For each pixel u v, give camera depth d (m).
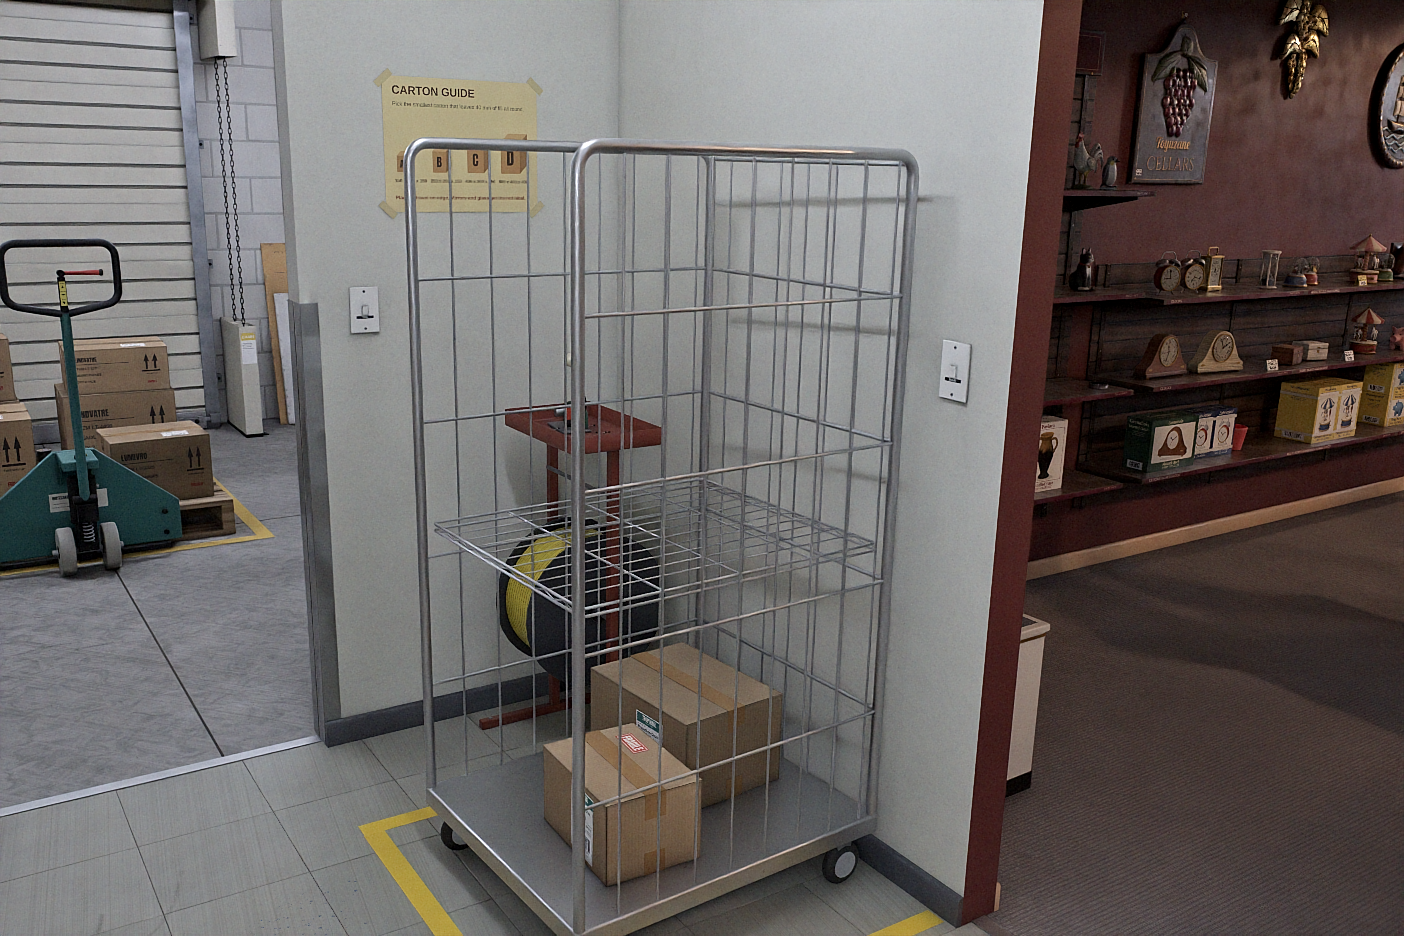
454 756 3.285
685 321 3.224
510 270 3.310
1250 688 3.847
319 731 3.365
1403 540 5.449
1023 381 2.329
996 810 2.586
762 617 3.092
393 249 3.119
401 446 3.251
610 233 3.452
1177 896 2.736
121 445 4.865
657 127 3.223
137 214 6.584
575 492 2.062
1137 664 4.011
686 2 3.042
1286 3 4.864
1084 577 4.848
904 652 2.653
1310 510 5.857
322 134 2.958
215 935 2.515
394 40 3.002
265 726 3.432
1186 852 2.913
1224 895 2.744
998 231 2.286
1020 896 2.721
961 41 2.305
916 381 2.519
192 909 2.599
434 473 3.321
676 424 3.324
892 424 2.496
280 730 3.410
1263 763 3.361
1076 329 4.645
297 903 2.629
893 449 2.507
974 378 2.382
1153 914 2.667
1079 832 2.989
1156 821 3.048
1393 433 5.528
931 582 2.555
